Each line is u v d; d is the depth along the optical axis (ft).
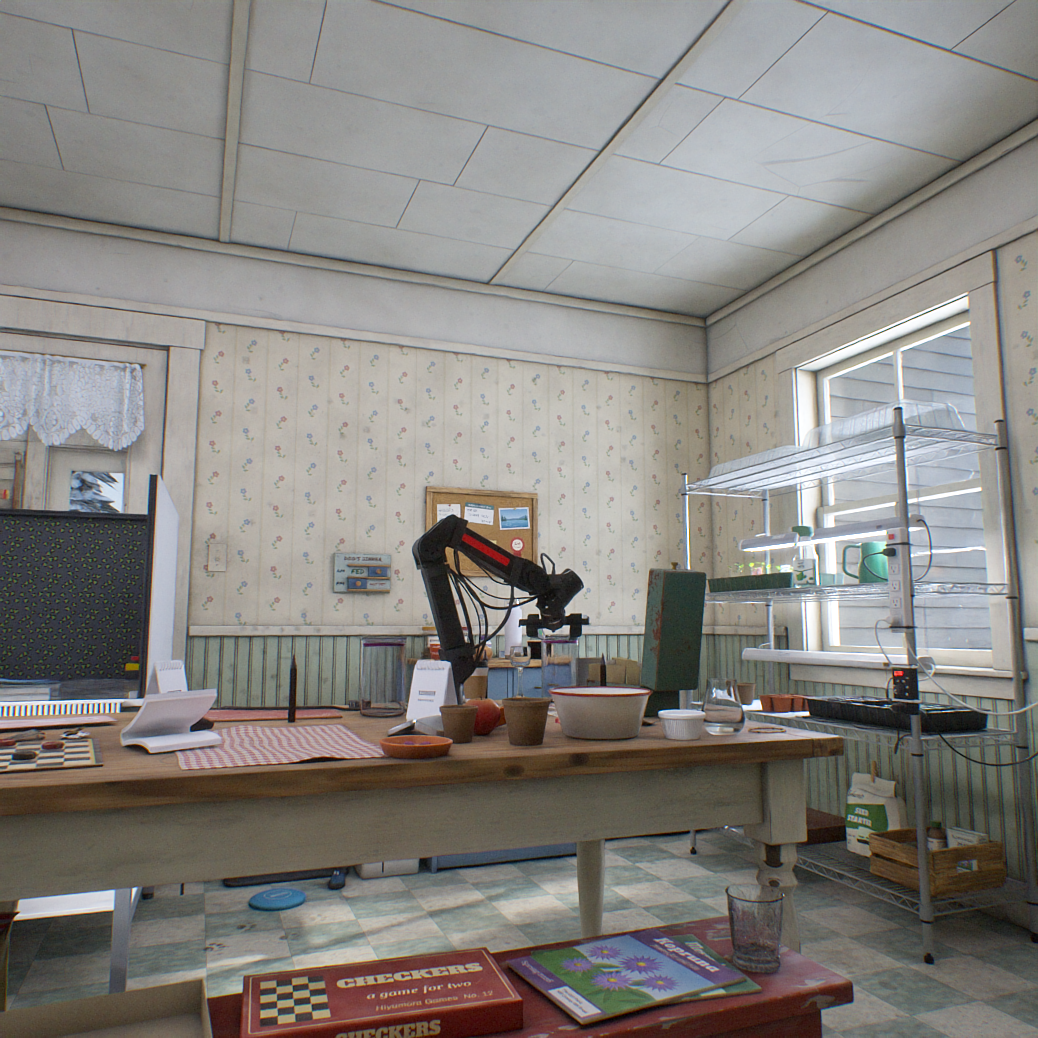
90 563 9.676
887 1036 6.251
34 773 3.598
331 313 12.073
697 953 4.022
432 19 7.321
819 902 9.264
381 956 7.743
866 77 8.087
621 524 13.426
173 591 9.686
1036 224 8.684
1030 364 8.743
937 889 7.838
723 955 4.088
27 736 4.594
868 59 7.830
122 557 9.796
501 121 8.806
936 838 8.610
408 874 10.281
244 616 11.162
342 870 9.810
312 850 3.847
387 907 9.082
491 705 4.817
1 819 3.419
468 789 4.148
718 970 3.824
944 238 9.849
